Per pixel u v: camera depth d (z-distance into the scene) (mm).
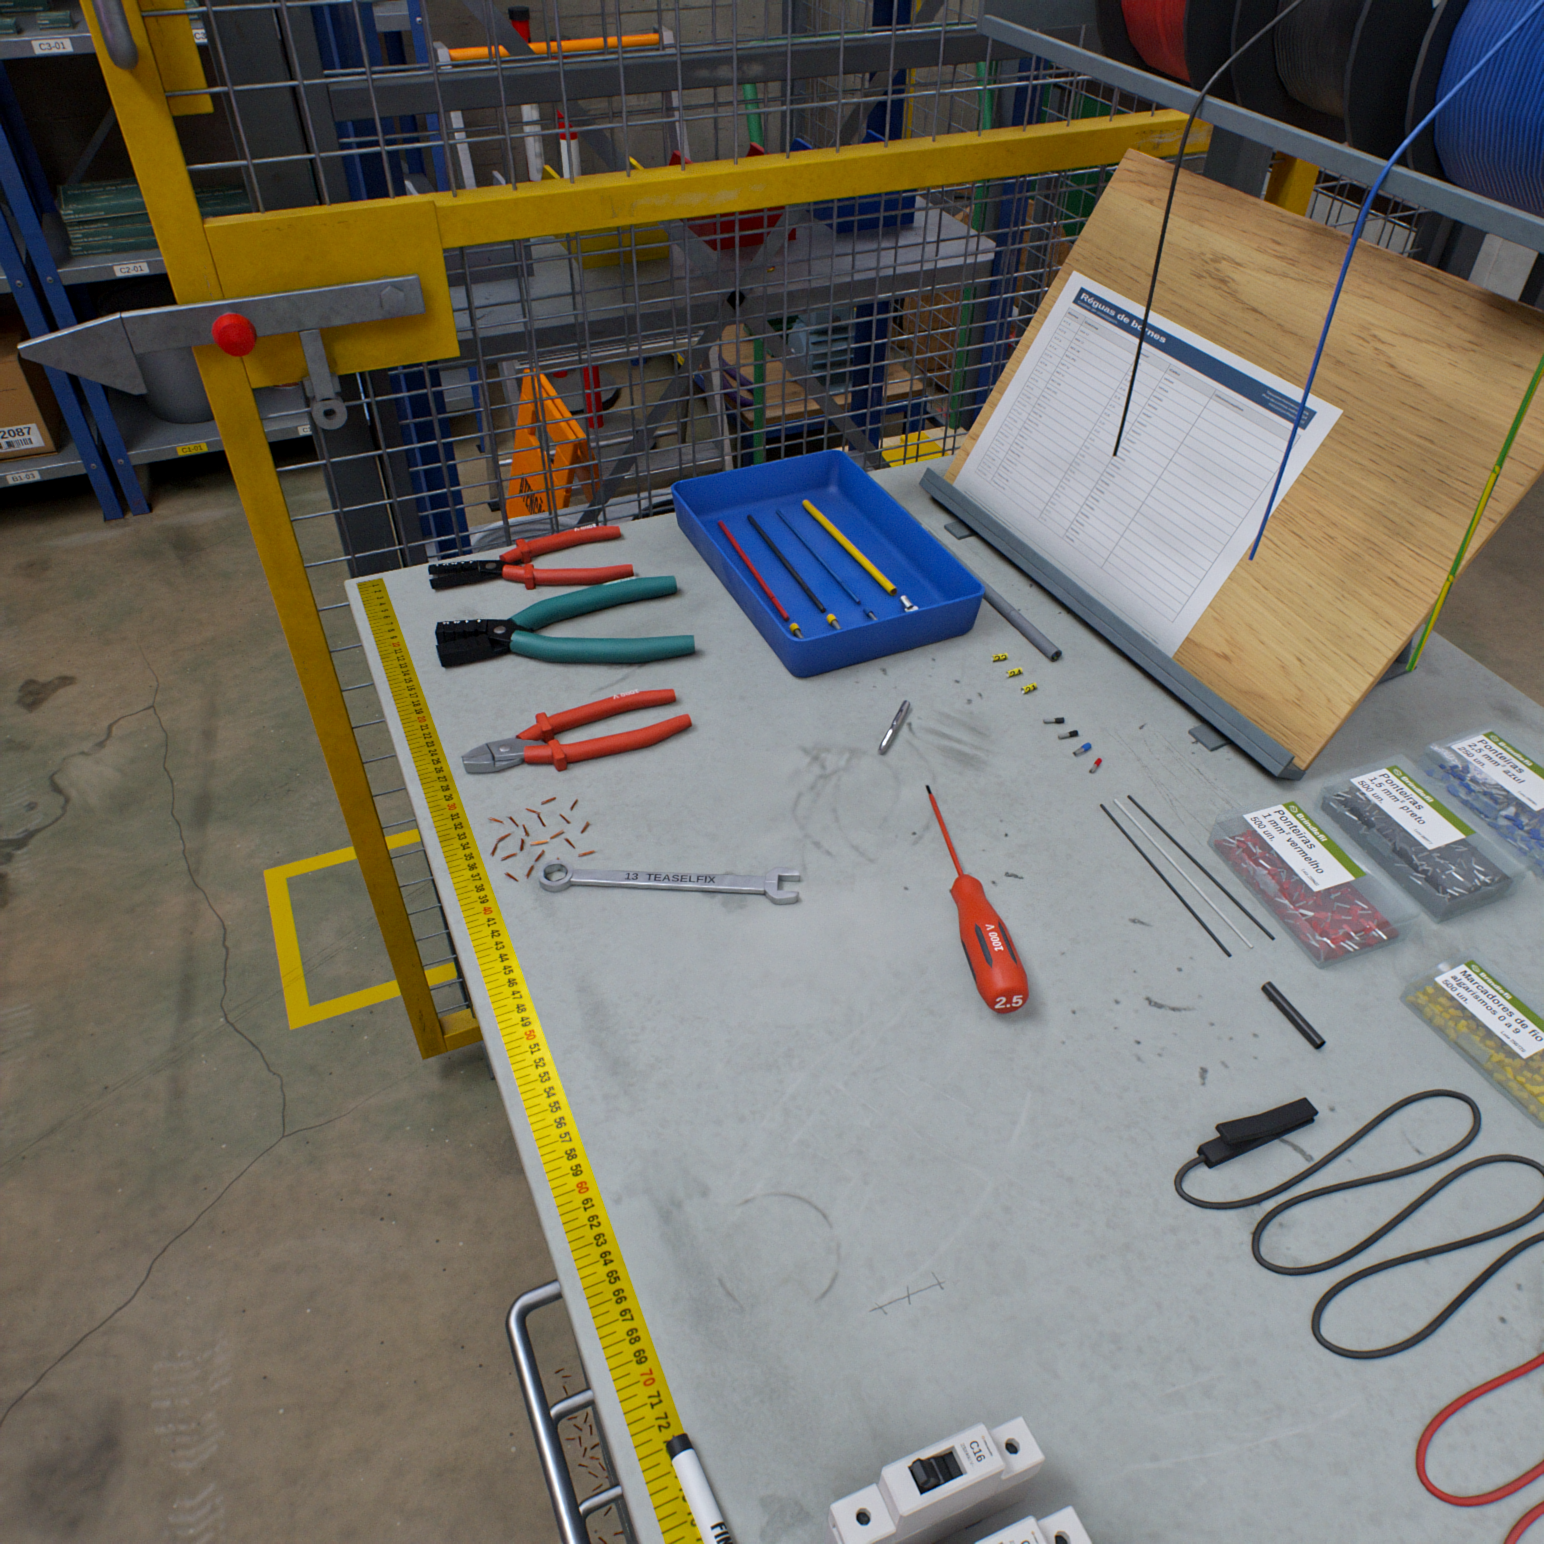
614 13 2955
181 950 1830
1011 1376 538
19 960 1812
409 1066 1682
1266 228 885
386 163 951
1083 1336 552
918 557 1013
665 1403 527
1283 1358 545
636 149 3175
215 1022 1733
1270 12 750
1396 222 1647
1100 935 729
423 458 1262
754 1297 563
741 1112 636
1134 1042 672
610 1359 541
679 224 1153
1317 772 842
